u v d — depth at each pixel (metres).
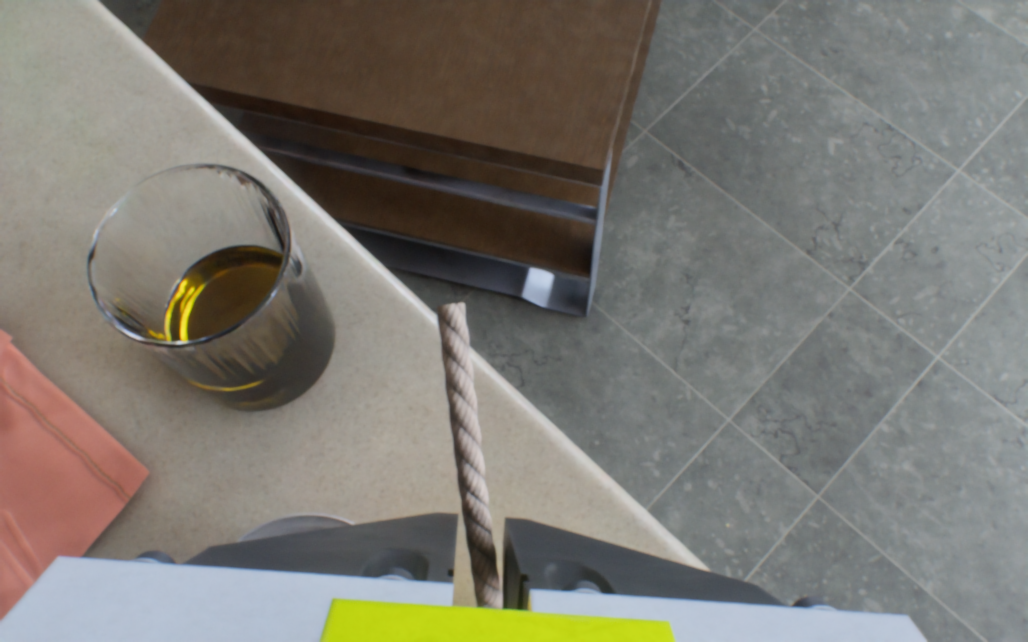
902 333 1.398
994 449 1.326
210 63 1.090
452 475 0.406
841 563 1.273
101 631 0.083
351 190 1.341
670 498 1.315
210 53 1.095
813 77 1.582
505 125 1.041
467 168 1.348
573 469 0.405
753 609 0.097
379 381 0.424
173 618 0.086
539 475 0.405
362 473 0.408
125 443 0.417
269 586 0.092
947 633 1.233
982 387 1.361
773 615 0.096
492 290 1.421
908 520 1.292
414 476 0.406
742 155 1.528
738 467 1.329
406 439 0.413
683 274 1.449
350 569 0.106
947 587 1.256
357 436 0.414
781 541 1.287
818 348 1.394
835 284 1.433
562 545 0.135
